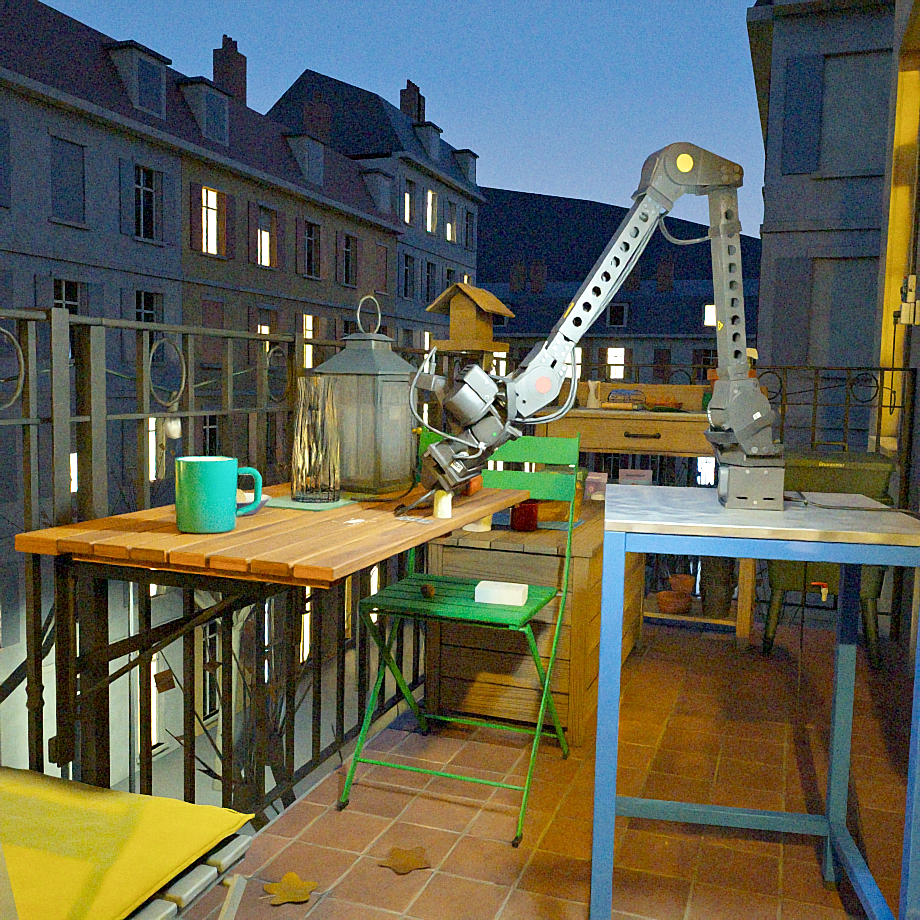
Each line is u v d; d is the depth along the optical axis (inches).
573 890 67.48
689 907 65.74
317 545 44.90
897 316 123.72
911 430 133.36
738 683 115.06
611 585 51.57
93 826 35.80
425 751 91.89
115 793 39.08
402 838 74.46
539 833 75.86
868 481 120.96
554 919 63.76
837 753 67.13
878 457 122.15
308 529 49.46
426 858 71.45
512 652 95.66
